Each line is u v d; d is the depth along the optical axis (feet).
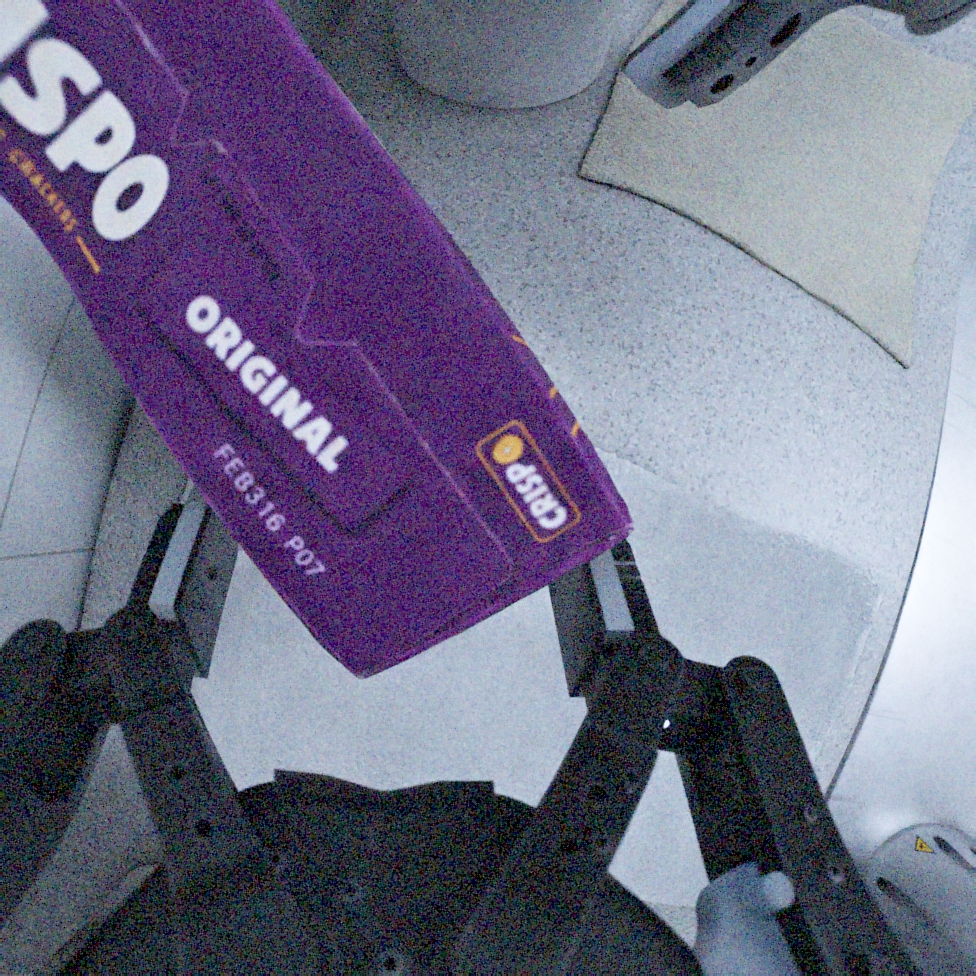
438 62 1.136
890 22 1.364
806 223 1.294
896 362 1.305
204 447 0.315
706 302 1.286
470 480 0.332
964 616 1.541
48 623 0.260
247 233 0.278
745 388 1.280
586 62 1.161
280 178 0.271
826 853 0.220
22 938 1.146
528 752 1.207
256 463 0.320
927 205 1.320
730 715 0.292
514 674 1.214
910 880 1.403
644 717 0.285
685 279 1.287
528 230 1.278
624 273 1.281
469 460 0.328
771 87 1.317
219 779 0.208
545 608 1.222
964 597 1.544
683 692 0.318
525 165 1.286
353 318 0.300
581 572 0.373
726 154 1.292
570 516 0.341
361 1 1.299
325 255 0.287
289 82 0.252
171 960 0.166
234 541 0.420
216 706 1.180
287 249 0.283
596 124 1.300
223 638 1.191
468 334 0.305
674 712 0.309
